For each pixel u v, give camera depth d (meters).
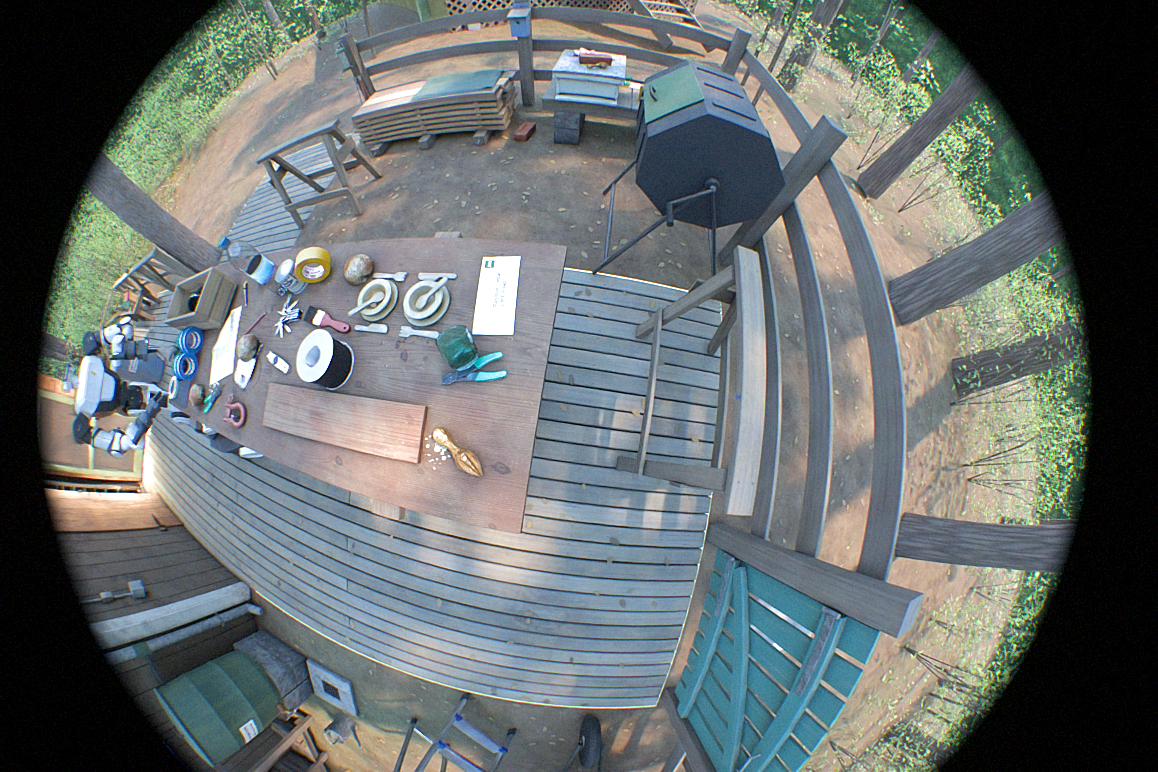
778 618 0.742
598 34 2.955
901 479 0.478
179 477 1.287
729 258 1.576
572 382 1.515
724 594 1.084
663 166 0.859
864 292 0.662
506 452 0.695
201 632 0.583
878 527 0.517
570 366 1.556
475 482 0.681
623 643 1.293
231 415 0.640
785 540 1.392
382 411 0.683
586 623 1.327
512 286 0.760
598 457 1.461
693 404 1.561
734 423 0.782
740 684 0.718
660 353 1.557
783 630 0.690
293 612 1.213
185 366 0.679
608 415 1.495
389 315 0.746
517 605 1.324
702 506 1.428
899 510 0.461
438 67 2.309
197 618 0.599
